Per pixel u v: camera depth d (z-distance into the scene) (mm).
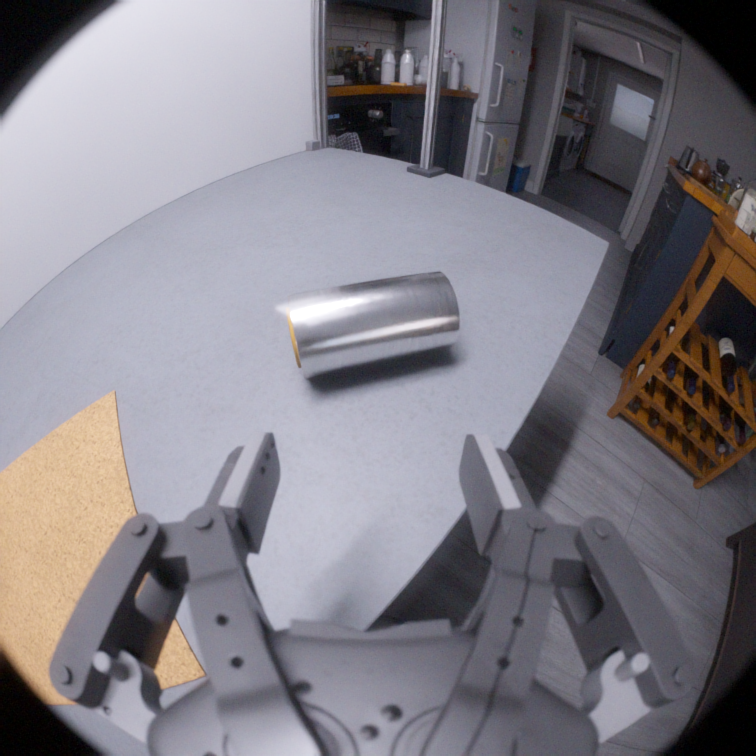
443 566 813
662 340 943
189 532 65
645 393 955
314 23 432
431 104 468
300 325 214
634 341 1159
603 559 59
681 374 843
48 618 106
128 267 382
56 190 304
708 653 436
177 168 503
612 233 2292
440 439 234
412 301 231
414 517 200
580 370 1260
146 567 56
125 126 344
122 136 354
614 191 3450
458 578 791
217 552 62
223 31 325
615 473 971
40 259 348
